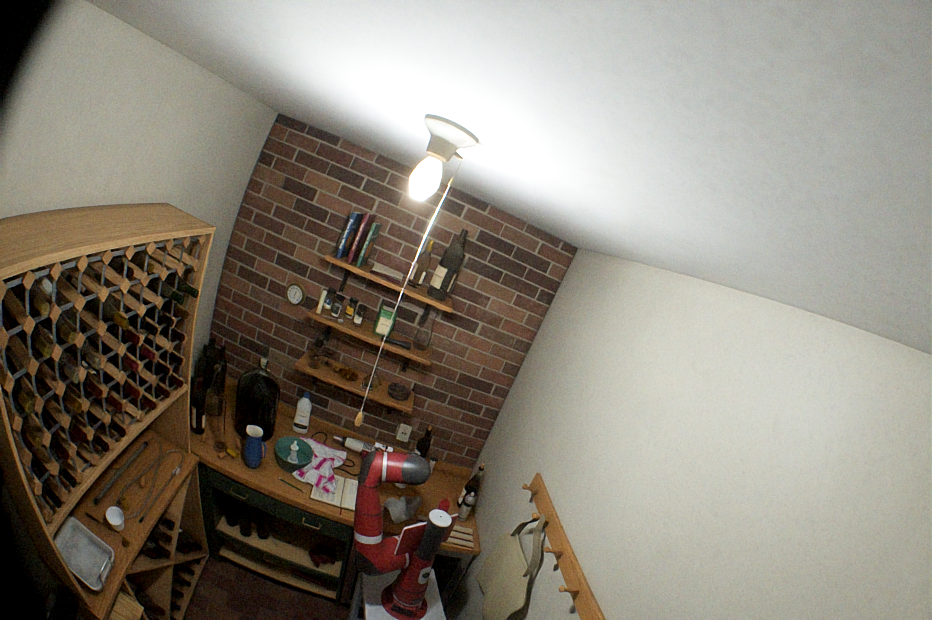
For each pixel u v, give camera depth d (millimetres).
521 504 1416
